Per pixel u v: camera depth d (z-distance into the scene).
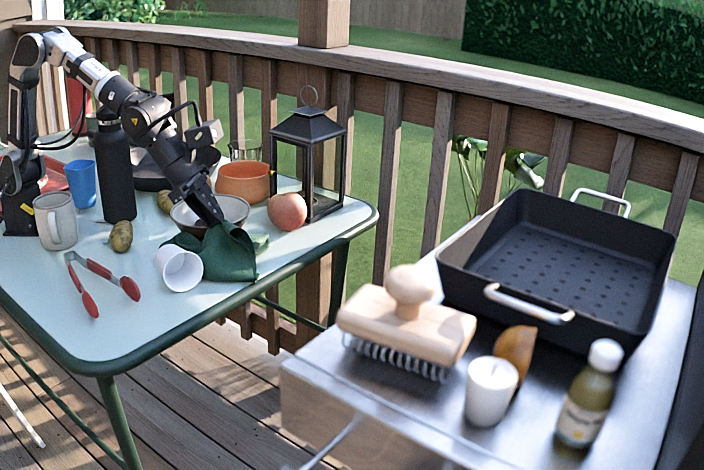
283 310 1.482
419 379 0.498
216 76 1.531
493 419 0.440
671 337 0.556
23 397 1.579
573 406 0.404
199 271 0.927
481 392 0.427
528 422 0.449
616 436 0.429
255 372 1.791
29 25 2.060
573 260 0.702
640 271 0.681
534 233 0.769
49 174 1.358
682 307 0.611
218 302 0.894
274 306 1.498
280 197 1.092
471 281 0.569
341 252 1.284
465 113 1.124
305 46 1.281
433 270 0.675
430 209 1.227
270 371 1.800
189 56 1.572
